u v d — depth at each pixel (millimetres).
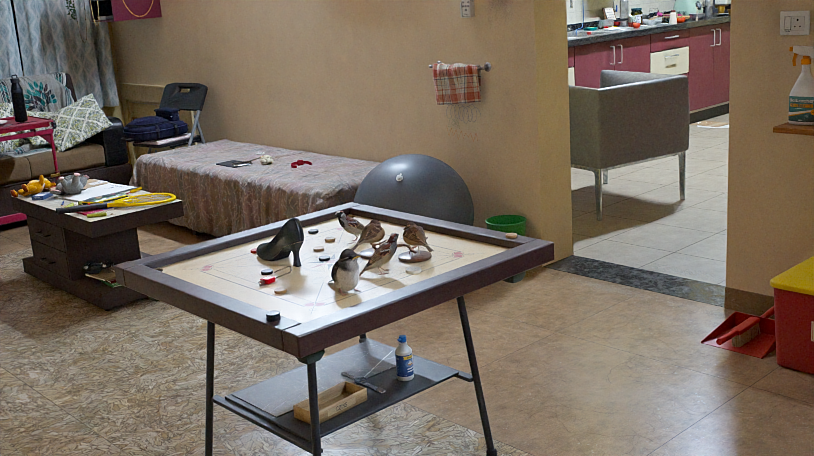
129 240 4593
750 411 2908
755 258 3633
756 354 3314
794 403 2938
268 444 2917
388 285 2343
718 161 6463
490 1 4327
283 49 5585
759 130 3503
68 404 3302
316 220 2990
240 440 2955
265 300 2295
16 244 5552
